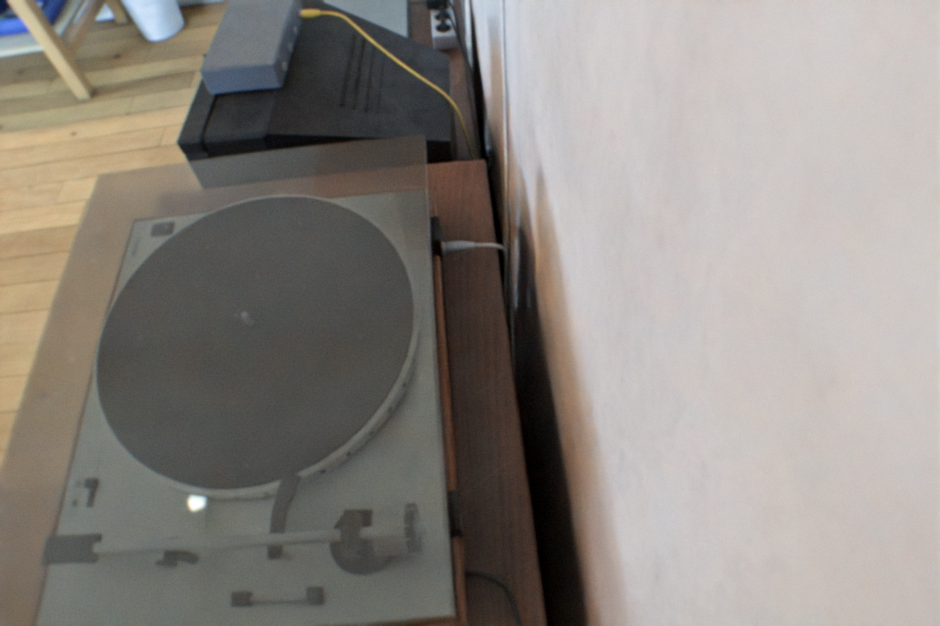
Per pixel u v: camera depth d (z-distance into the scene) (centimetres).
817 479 13.2
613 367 33.7
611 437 35.8
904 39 9.0
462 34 140.7
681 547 23.7
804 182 12.7
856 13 10.1
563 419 56.0
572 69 36.3
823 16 11.1
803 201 12.9
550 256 54.6
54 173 205.0
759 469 16.2
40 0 229.5
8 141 216.2
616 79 26.9
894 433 10.3
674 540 24.6
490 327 58.7
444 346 50.7
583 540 49.9
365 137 80.4
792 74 12.6
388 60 91.2
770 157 14.1
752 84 14.5
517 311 98.4
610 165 29.9
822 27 11.2
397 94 87.6
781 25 12.7
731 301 17.4
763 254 15.1
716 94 16.7
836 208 11.6
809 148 12.4
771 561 15.7
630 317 29.1
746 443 17.0
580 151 36.8
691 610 22.7
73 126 219.5
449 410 47.6
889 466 10.5
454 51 136.8
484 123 142.0
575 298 43.9
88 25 229.3
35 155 210.9
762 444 16.0
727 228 17.2
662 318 24.2
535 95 53.3
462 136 120.6
